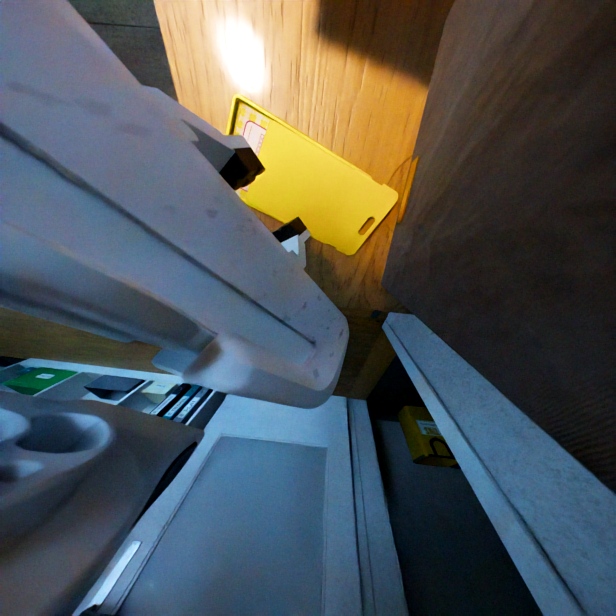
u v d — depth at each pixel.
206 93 0.096
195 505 0.811
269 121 0.099
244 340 0.052
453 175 0.059
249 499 0.837
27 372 1.394
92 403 0.076
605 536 0.182
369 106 0.093
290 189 0.118
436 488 1.104
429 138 0.076
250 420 1.192
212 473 0.925
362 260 0.146
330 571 0.653
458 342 0.053
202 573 0.647
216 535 0.731
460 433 0.354
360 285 0.161
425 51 0.081
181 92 0.096
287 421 1.194
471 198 0.051
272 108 0.097
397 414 1.526
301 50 0.084
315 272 0.157
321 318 0.088
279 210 0.126
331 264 0.151
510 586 0.796
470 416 0.352
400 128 0.097
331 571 0.653
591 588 0.184
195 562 0.668
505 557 0.872
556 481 0.222
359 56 0.084
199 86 0.094
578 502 0.202
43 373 1.367
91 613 0.541
